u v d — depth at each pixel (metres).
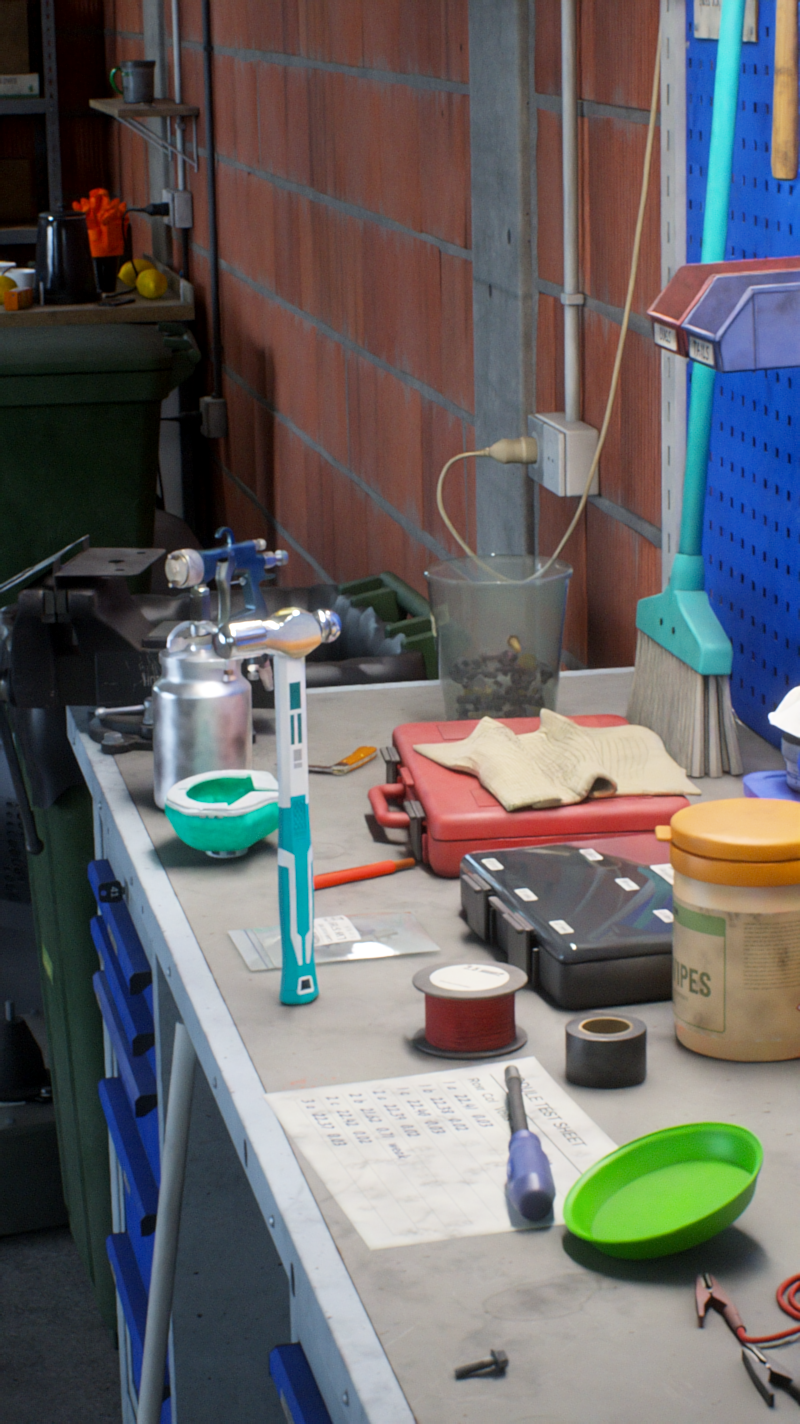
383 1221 2.024
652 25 3.621
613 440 3.924
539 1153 2.059
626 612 3.927
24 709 3.628
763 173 3.110
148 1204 3.062
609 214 3.871
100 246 7.817
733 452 3.274
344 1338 1.853
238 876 2.798
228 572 3.005
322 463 6.088
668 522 3.493
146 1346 2.636
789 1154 2.122
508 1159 2.072
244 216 6.879
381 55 5.239
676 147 3.367
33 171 9.565
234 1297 3.031
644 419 3.776
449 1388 1.785
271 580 6.842
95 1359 3.863
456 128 4.697
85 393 6.457
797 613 3.100
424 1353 1.831
